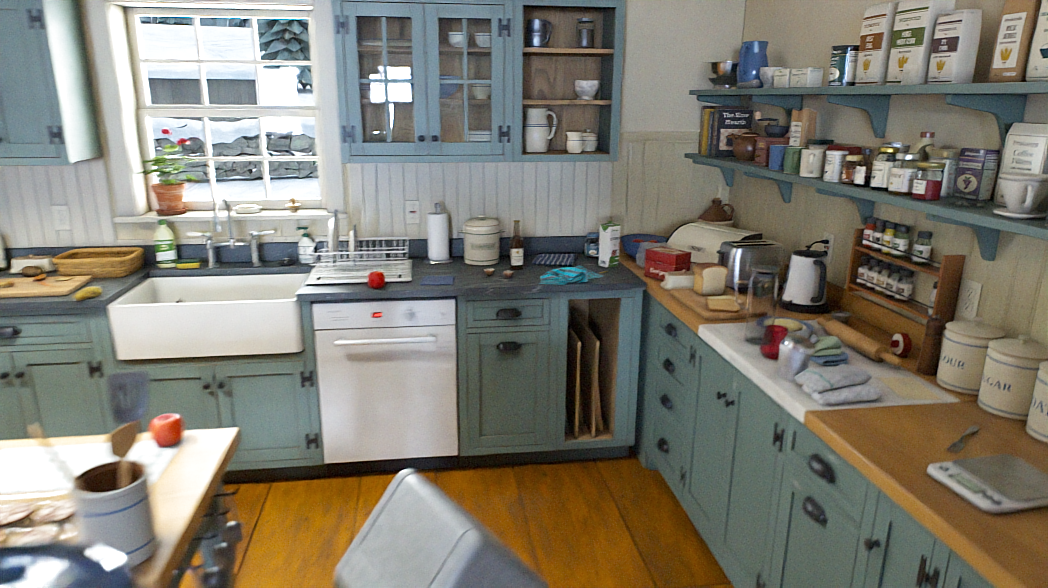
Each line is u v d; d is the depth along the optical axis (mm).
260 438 3050
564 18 3298
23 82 2798
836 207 2716
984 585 1286
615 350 3210
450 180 3436
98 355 2850
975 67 2022
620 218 3618
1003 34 1742
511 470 3274
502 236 3549
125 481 1227
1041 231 1528
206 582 1513
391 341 2930
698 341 2592
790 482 1964
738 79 3097
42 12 2735
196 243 3354
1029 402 1743
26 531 1375
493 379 3124
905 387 1957
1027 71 1671
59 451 1680
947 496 1422
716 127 3291
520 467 3301
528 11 3267
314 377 3000
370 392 3043
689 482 2731
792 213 3039
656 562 2631
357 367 3004
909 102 2299
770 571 2097
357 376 3015
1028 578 1180
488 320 3037
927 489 1447
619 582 2520
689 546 2725
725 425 2381
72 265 3046
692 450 2693
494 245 3343
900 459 1567
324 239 3260
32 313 2770
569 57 3349
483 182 3461
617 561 2634
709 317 2535
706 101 3465
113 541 1241
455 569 1367
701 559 2648
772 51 3169
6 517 1370
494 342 3069
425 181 3421
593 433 3293
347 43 2915
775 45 3141
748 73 3043
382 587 1461
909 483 1469
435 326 3002
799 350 1965
